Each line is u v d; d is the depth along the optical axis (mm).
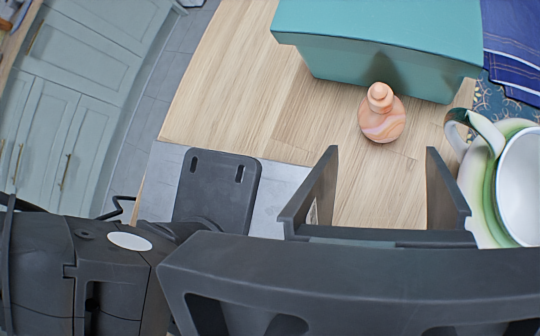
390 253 59
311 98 253
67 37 1013
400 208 213
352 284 52
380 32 148
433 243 65
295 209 83
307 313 54
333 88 247
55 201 1253
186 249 71
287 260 63
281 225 234
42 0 779
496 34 179
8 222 91
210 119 291
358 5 155
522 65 169
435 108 210
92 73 1223
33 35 849
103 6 1099
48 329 91
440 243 64
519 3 166
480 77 194
